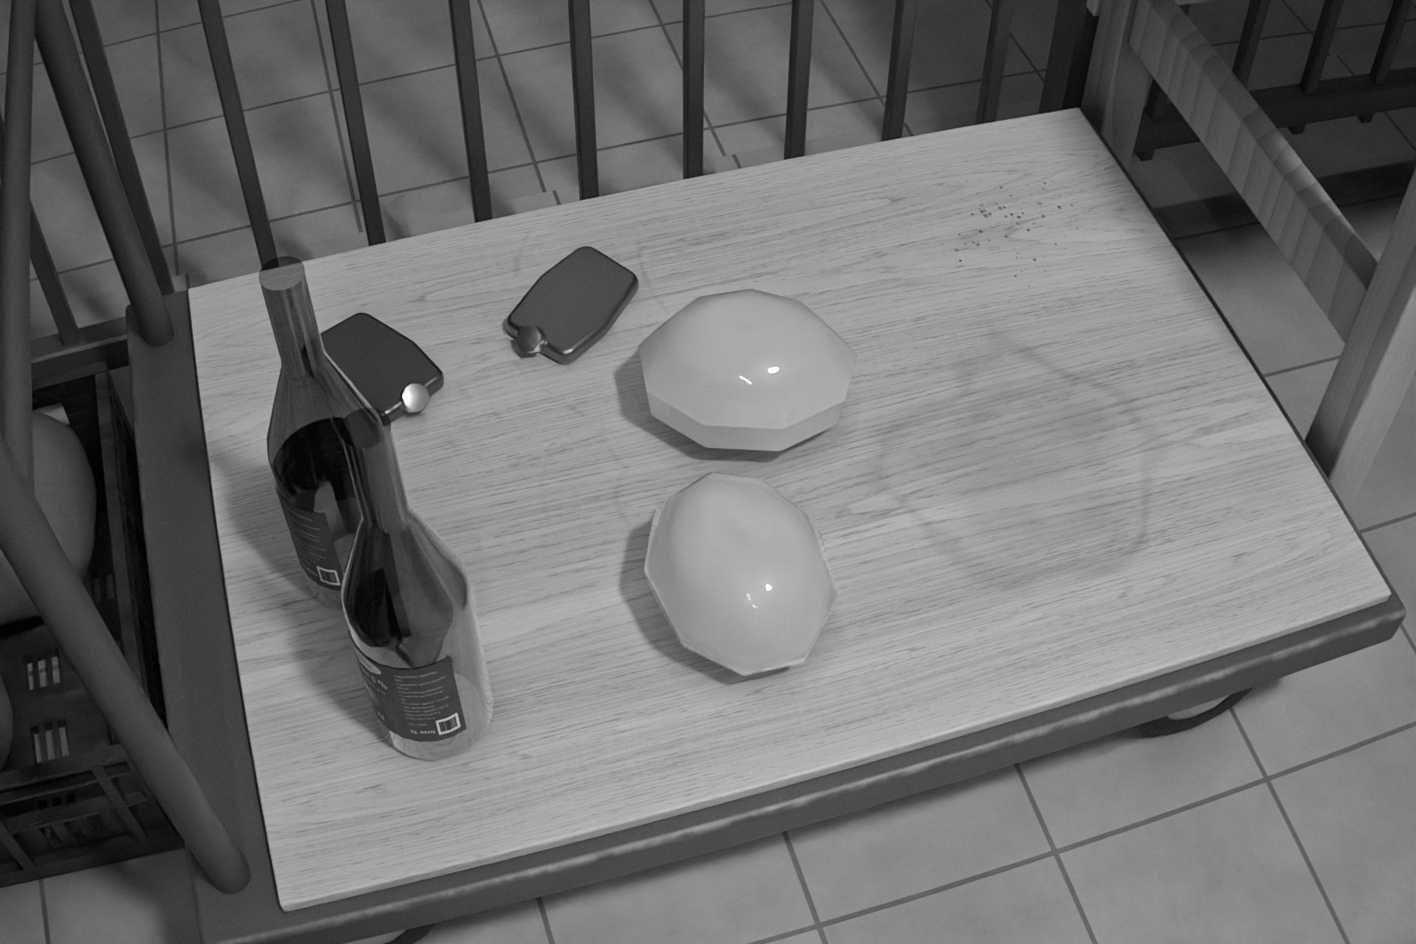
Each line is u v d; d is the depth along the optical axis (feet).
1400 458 4.967
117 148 4.198
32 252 4.363
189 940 3.950
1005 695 3.622
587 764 3.508
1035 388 4.179
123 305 5.319
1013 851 4.149
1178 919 4.021
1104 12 4.687
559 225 4.528
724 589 3.441
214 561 3.867
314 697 3.597
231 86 4.174
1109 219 4.577
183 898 4.023
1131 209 4.606
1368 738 4.342
